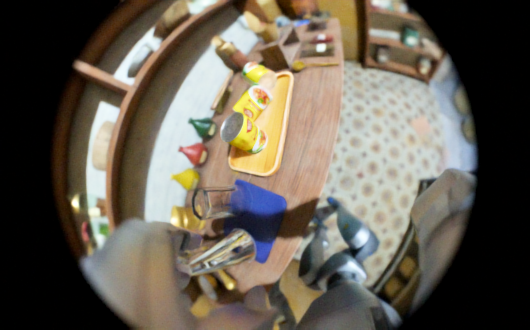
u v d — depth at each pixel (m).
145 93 0.244
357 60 0.831
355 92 0.855
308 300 0.377
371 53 0.614
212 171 0.405
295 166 0.240
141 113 0.258
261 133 0.261
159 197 0.385
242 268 0.243
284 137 0.254
